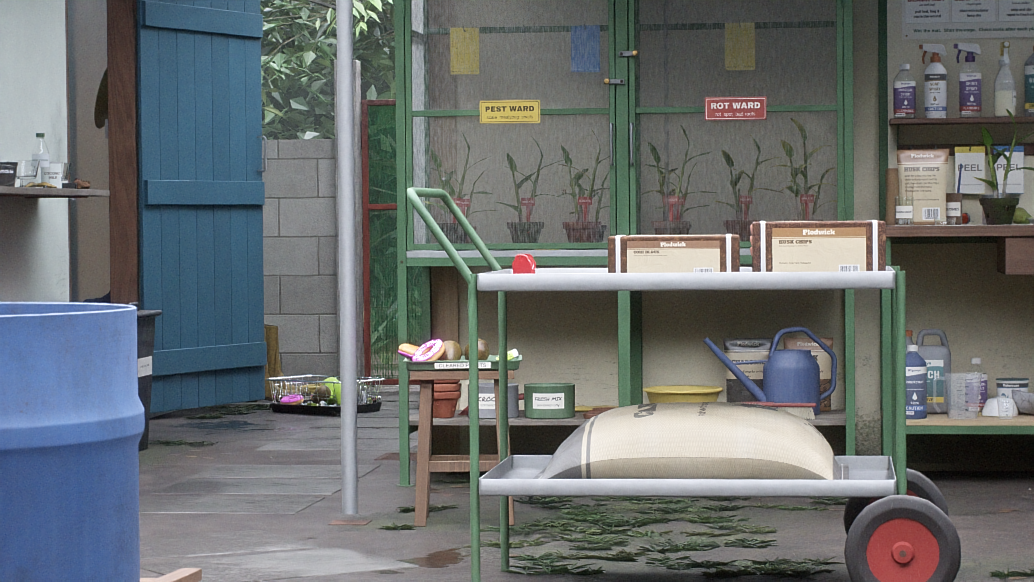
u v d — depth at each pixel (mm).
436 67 9274
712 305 9190
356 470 7692
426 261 8731
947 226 8563
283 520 7789
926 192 8684
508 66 9254
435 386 8834
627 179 8643
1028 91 8874
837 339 9141
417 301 13569
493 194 9272
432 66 9276
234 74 12317
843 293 9135
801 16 9127
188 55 11978
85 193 9898
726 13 9158
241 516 7905
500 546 7061
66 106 10629
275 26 19208
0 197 9784
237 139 12342
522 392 9278
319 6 20189
